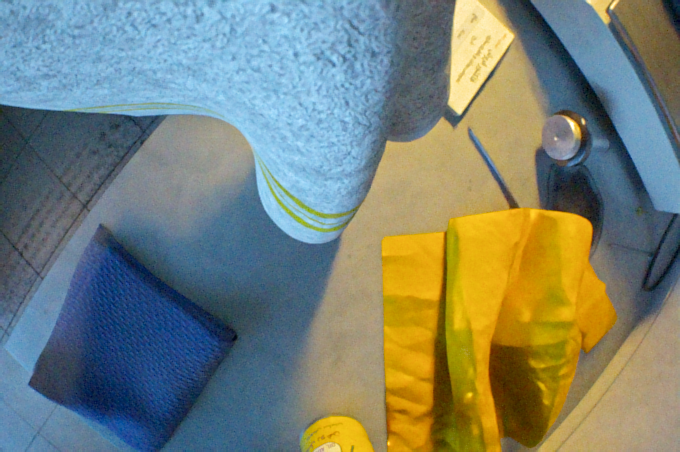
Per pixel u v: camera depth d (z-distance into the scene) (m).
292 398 0.336
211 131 0.304
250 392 0.330
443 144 0.330
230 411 0.329
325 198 0.145
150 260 0.307
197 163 0.305
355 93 0.068
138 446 0.308
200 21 0.052
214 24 0.052
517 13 0.328
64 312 0.297
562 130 0.307
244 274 0.319
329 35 0.051
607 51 0.280
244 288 0.320
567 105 0.344
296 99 0.073
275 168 0.141
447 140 0.330
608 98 0.322
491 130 0.335
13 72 0.063
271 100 0.077
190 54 0.067
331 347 0.335
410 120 0.148
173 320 0.306
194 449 0.329
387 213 0.329
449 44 0.117
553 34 0.335
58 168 1.058
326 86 0.065
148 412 0.302
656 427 0.278
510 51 0.330
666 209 0.342
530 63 0.334
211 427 0.329
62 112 1.042
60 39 0.052
